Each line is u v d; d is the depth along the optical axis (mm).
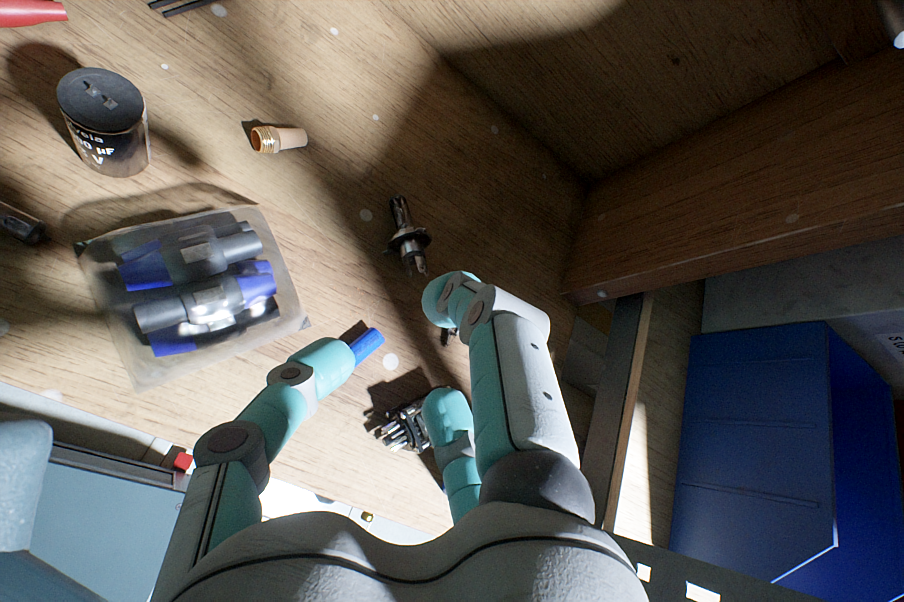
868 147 310
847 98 344
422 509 376
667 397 453
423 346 410
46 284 277
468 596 67
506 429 95
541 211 535
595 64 449
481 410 105
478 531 73
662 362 461
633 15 398
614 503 388
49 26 307
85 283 288
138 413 288
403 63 470
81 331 281
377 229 410
